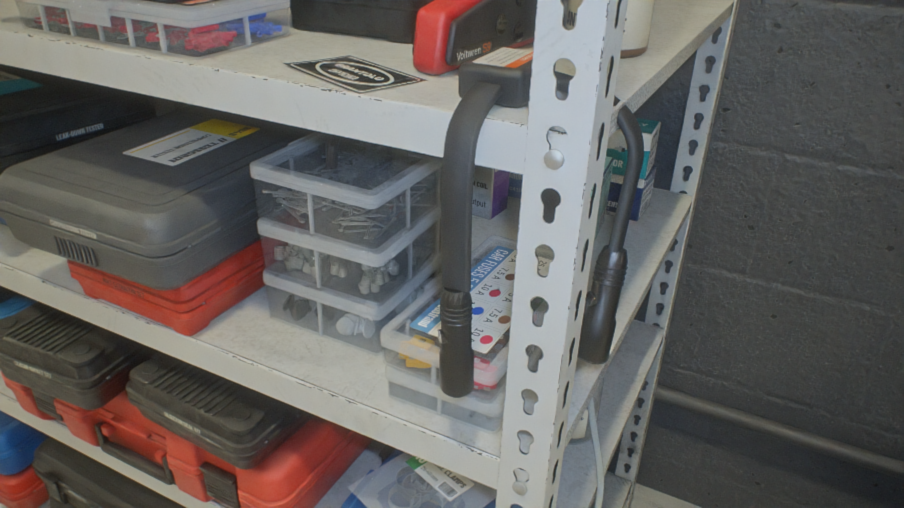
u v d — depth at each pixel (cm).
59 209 62.4
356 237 85.7
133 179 64.5
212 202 62.9
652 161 91.5
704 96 100.2
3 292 94.9
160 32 54.7
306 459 72.4
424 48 49.3
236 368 64.8
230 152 71.2
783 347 110.5
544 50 38.2
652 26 69.1
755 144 99.7
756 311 110.1
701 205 107.1
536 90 39.4
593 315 49.2
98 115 80.0
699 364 118.7
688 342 118.0
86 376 72.8
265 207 68.7
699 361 118.5
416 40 49.6
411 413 58.2
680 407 119.4
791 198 100.5
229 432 66.3
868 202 96.1
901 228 95.5
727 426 121.3
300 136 76.1
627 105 46.7
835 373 108.3
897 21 86.0
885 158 92.9
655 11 76.9
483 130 42.3
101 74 56.4
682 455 128.3
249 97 50.0
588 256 45.8
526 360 48.0
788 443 117.2
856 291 101.7
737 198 104.1
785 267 105.1
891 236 96.5
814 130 95.4
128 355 76.7
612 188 91.2
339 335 67.7
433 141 44.3
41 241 66.1
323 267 66.1
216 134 75.7
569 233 42.2
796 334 108.6
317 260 65.3
